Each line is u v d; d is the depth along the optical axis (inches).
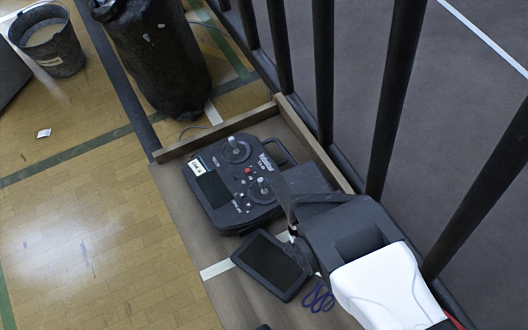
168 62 71.28
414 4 15.41
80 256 72.01
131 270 69.80
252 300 27.82
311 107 42.38
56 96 89.92
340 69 44.22
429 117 40.26
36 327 67.03
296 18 48.41
